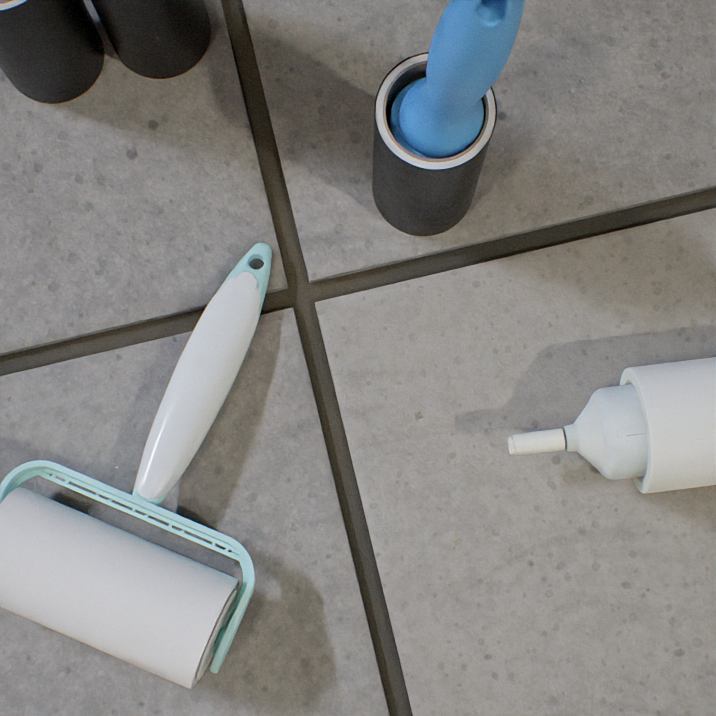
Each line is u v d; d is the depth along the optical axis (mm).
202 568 539
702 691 564
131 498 548
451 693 564
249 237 592
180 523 550
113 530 541
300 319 593
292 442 579
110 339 591
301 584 570
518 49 605
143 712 562
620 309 588
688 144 599
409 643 567
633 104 602
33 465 549
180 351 584
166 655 522
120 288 589
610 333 586
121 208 594
